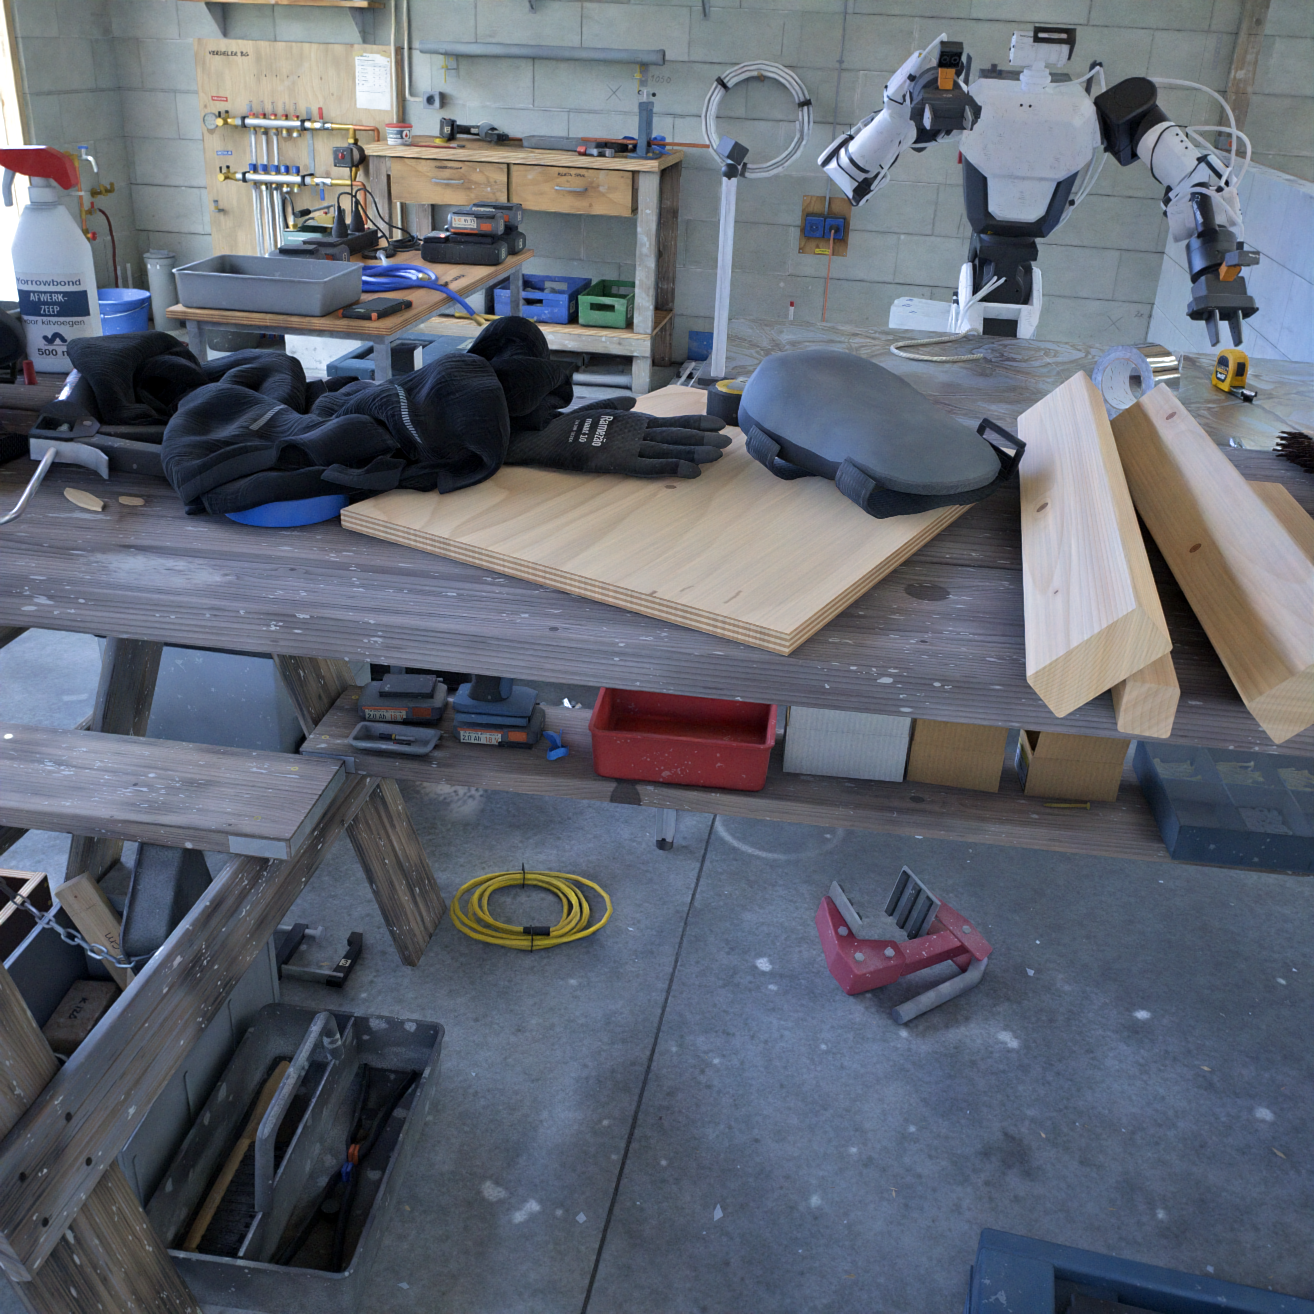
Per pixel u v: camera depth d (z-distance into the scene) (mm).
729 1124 1715
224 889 1515
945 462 1162
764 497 1211
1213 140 4862
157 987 1372
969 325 2857
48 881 2126
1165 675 855
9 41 4855
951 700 937
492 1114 1714
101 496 1193
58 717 2618
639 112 4710
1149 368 1978
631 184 4782
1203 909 2189
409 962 1973
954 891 2209
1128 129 2675
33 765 1670
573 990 1943
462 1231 1544
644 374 5089
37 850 2203
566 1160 1649
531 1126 1698
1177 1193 1637
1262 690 843
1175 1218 1601
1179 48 4754
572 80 5198
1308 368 2479
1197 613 978
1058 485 1156
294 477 1131
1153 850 1626
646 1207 1587
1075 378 1423
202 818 1578
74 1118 1225
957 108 2291
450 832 2307
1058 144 2668
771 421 1242
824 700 951
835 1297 1482
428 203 4967
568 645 961
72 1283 1213
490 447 1177
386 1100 1724
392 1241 1526
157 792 1626
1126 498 1081
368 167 5478
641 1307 1461
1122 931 2126
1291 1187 1651
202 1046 1615
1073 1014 1938
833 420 1201
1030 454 1307
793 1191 1619
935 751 1703
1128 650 842
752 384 1279
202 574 1037
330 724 1801
